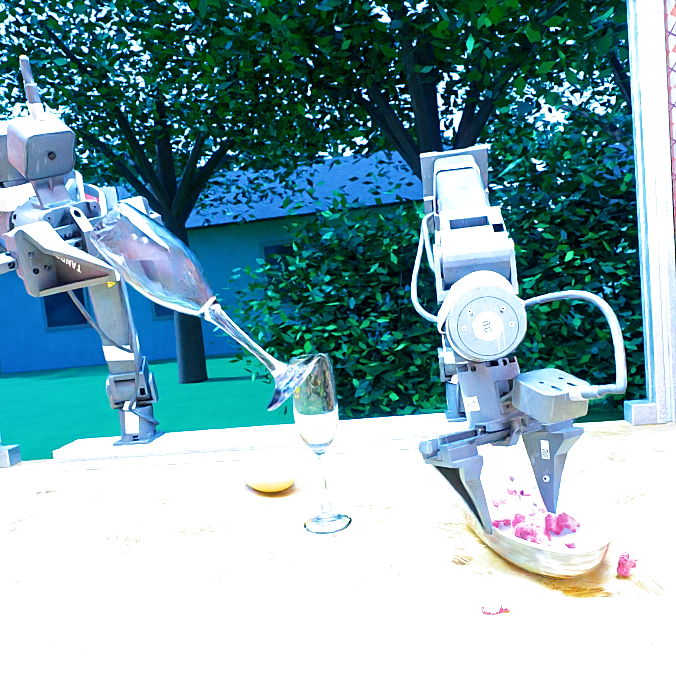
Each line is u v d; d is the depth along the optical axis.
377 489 0.738
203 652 0.426
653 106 0.866
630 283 3.714
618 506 0.610
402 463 0.837
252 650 0.422
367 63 6.130
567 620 0.420
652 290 0.885
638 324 3.619
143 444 0.963
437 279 0.505
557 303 3.519
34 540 0.682
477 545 0.553
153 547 0.626
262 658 0.412
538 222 3.907
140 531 0.677
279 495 0.753
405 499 0.693
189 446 0.949
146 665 0.417
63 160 0.476
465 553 0.540
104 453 0.969
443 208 0.565
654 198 0.871
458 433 0.484
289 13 4.457
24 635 0.474
